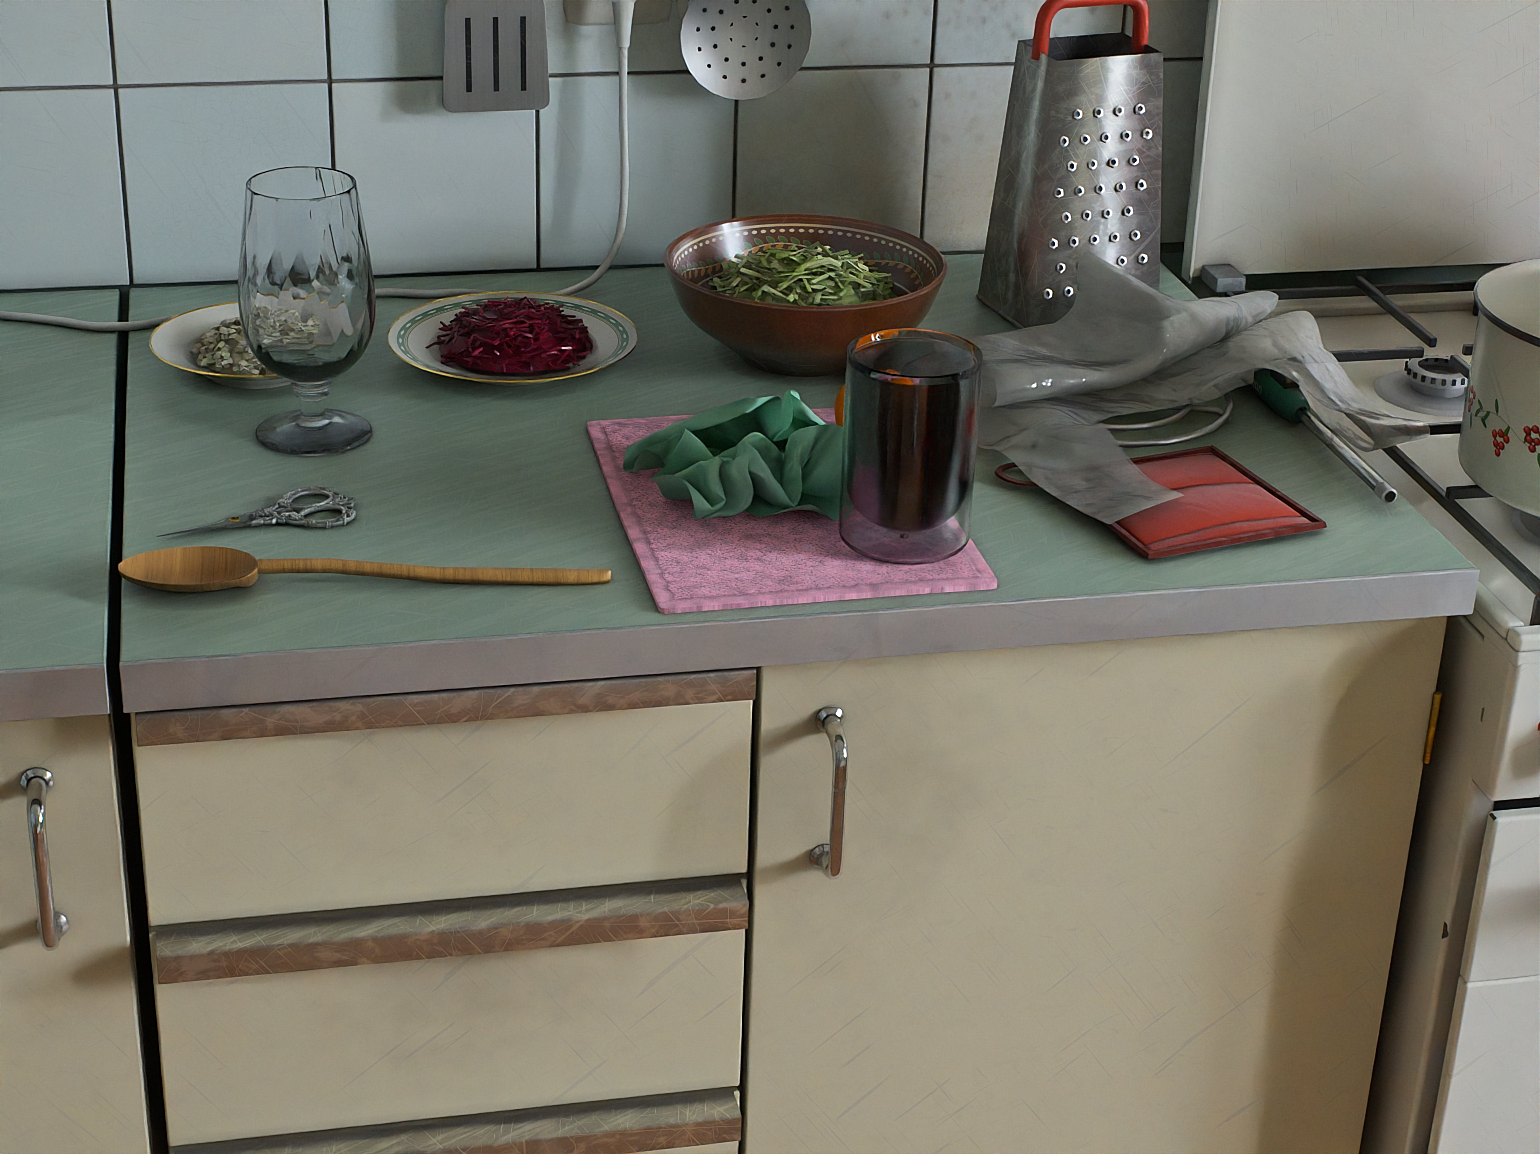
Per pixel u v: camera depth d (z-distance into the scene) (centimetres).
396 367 179.1
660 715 150.5
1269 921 167.0
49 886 143.2
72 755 143.6
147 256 191.0
